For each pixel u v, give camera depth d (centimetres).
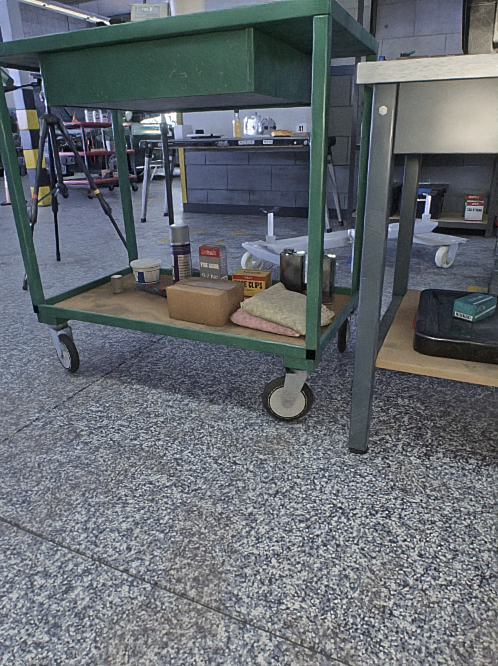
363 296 89.0
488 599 69.5
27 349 158.3
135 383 134.6
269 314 114.7
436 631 65.2
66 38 99.1
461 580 72.7
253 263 237.8
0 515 87.4
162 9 195.6
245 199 425.6
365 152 125.1
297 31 90.5
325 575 74.2
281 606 69.3
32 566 76.6
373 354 92.6
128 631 66.1
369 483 93.8
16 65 125.7
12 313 192.4
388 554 77.7
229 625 66.7
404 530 82.4
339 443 106.4
